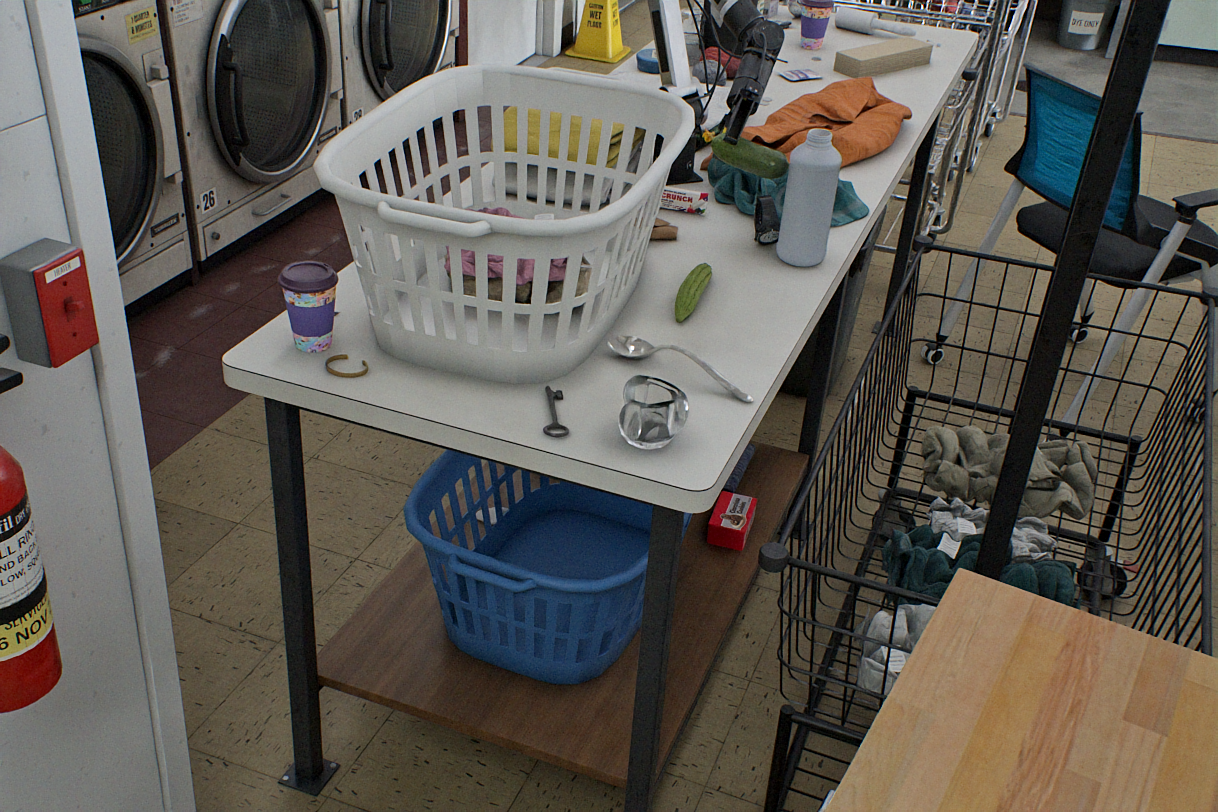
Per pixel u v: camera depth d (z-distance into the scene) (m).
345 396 1.836
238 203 4.083
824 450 2.060
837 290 2.762
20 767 1.651
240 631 2.706
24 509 1.352
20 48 1.373
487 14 5.619
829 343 2.828
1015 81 5.152
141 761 1.893
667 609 1.870
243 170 3.994
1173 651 1.370
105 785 1.827
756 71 2.308
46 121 1.427
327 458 3.254
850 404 2.195
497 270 2.008
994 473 2.484
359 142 1.948
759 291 2.196
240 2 3.796
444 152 5.068
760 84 2.248
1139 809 1.188
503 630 2.404
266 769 2.400
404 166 2.085
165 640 1.848
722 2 2.364
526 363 1.867
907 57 3.276
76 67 1.433
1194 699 1.312
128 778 1.874
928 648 1.348
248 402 3.454
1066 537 2.908
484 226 1.689
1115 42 6.493
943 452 2.518
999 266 4.446
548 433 1.772
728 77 3.149
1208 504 1.992
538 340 1.841
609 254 2.277
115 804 1.861
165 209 3.765
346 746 2.455
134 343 3.680
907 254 3.856
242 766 2.404
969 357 3.891
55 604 1.630
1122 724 1.276
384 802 2.349
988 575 1.674
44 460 1.547
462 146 5.133
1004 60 5.348
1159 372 3.869
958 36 3.549
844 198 2.469
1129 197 3.193
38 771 1.685
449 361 1.896
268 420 1.983
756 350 2.020
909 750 1.227
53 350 1.442
